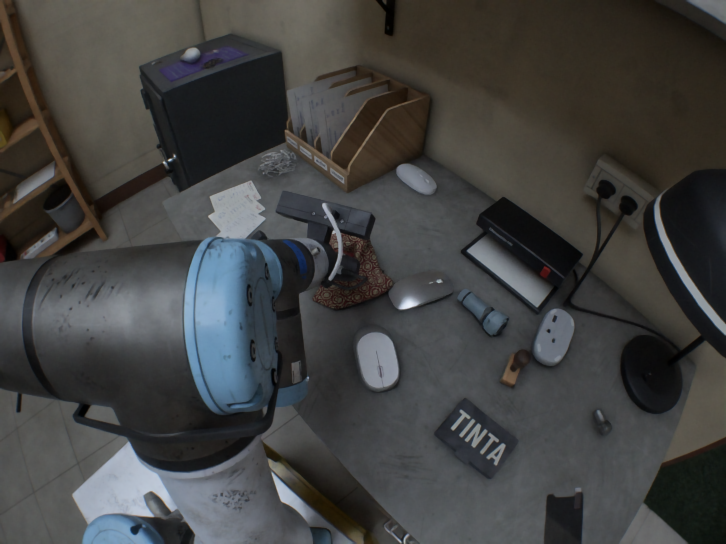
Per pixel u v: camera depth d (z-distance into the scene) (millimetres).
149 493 314
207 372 108
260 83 1134
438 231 700
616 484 384
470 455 422
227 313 109
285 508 212
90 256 120
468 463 426
